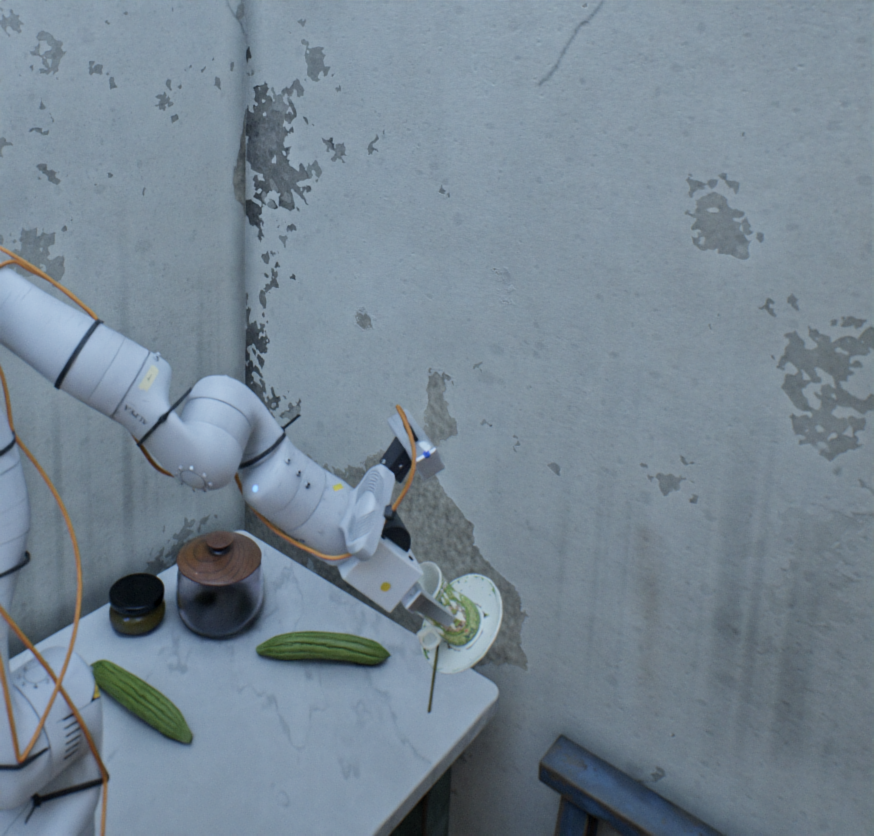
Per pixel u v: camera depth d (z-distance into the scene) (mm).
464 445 1227
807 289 897
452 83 1173
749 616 975
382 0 1241
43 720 697
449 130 1185
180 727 1077
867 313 862
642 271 1018
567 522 1125
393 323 1293
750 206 927
